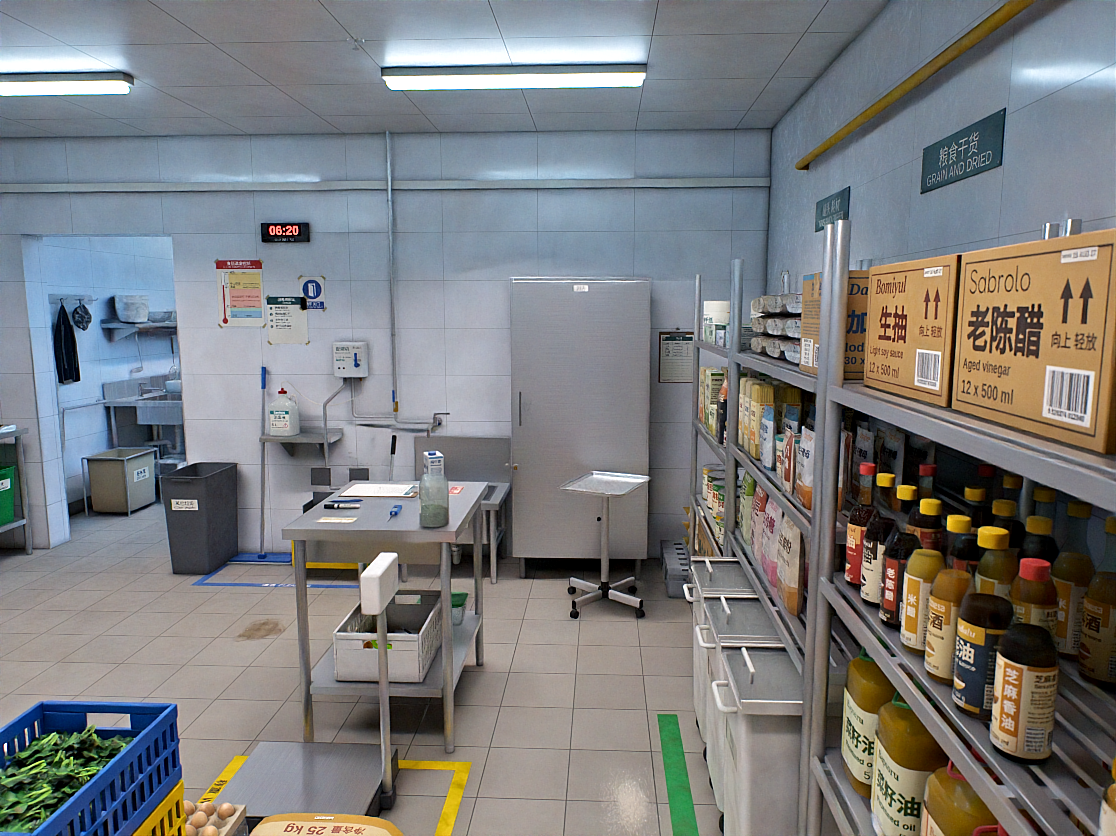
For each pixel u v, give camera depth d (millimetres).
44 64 3440
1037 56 1800
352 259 4902
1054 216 1728
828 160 3475
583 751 2854
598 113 4302
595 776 2701
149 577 4709
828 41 3147
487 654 3657
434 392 4993
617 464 4510
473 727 3018
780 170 4422
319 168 4835
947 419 1133
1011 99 1914
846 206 3199
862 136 3019
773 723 1887
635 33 3055
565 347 4432
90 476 6056
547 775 2707
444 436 5024
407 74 3486
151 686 3347
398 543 2864
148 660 3595
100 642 3789
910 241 2539
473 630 3323
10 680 3401
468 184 4774
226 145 4844
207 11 2829
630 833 2407
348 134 4798
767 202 4729
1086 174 1614
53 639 3824
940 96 2319
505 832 2412
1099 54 1574
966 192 2148
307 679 2833
